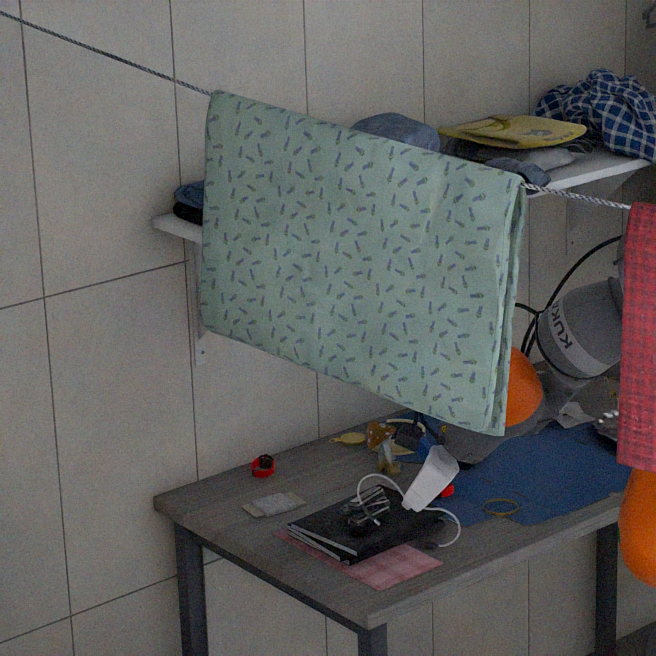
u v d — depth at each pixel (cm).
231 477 348.1
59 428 324.8
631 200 412.8
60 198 314.5
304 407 361.8
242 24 331.6
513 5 375.2
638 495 263.6
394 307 243.2
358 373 249.2
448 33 365.2
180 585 345.0
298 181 248.1
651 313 219.4
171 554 347.8
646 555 260.5
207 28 326.8
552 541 319.8
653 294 218.6
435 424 369.4
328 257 248.2
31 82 305.9
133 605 344.5
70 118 312.4
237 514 332.0
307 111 346.0
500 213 228.6
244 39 332.7
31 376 318.6
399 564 310.0
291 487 342.7
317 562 312.3
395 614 297.8
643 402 223.0
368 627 294.5
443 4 362.6
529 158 345.7
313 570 309.5
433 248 236.6
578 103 362.9
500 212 228.6
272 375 354.5
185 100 327.1
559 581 425.6
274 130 249.0
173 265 333.4
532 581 419.2
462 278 234.5
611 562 425.4
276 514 331.5
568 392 300.9
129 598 343.5
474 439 302.4
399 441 309.8
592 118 360.6
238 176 254.3
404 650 396.1
